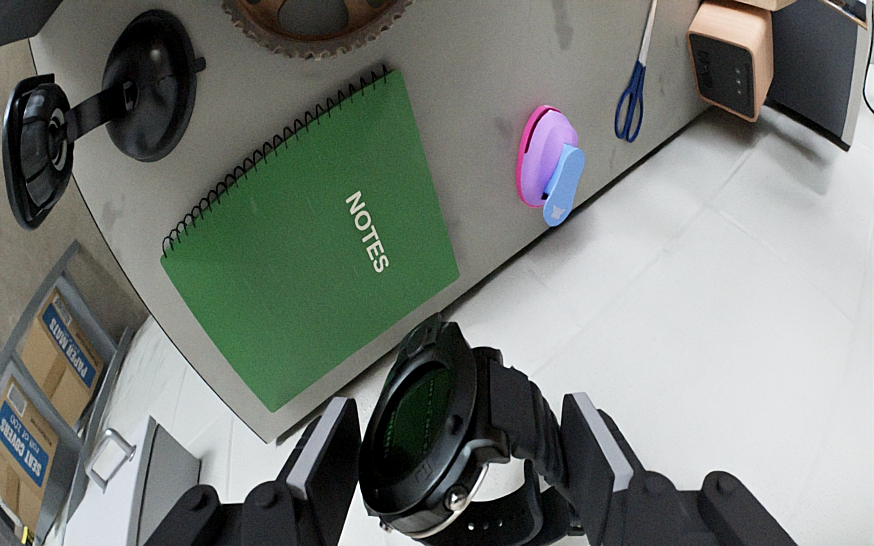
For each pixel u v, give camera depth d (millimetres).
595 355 241
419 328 113
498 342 277
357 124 188
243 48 137
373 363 304
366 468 83
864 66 180
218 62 131
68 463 295
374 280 242
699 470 164
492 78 232
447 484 70
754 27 234
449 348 94
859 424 116
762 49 242
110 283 620
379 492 74
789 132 328
